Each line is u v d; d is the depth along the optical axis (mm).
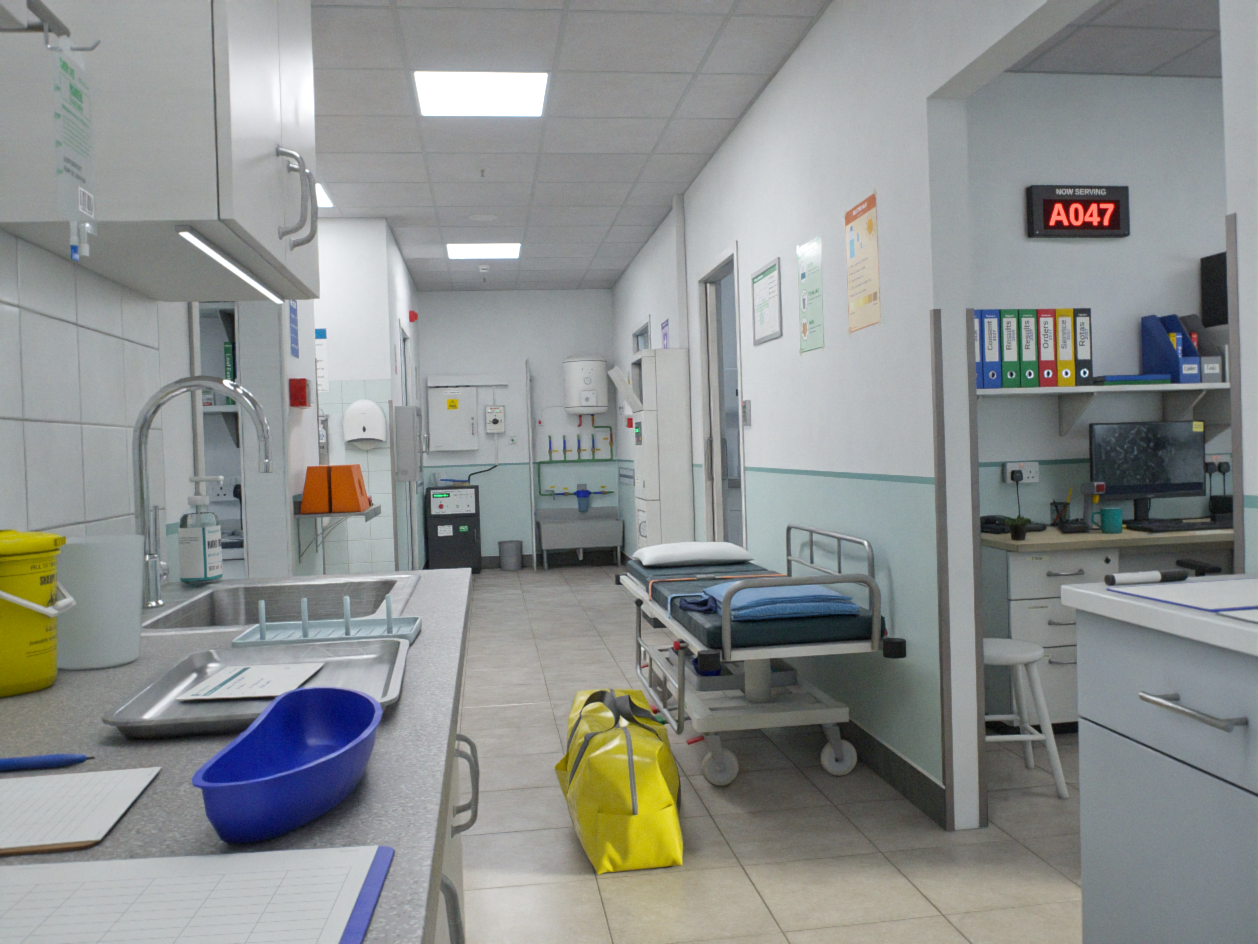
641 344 8845
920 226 3026
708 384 6134
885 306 3313
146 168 1293
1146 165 4560
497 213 6842
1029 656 3239
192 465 2158
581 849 2949
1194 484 4388
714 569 4462
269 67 1566
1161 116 4568
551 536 9802
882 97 3269
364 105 4628
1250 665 1237
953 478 2975
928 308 2993
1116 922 1526
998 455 4480
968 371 2975
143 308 1878
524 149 5403
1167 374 4309
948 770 2982
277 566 3152
